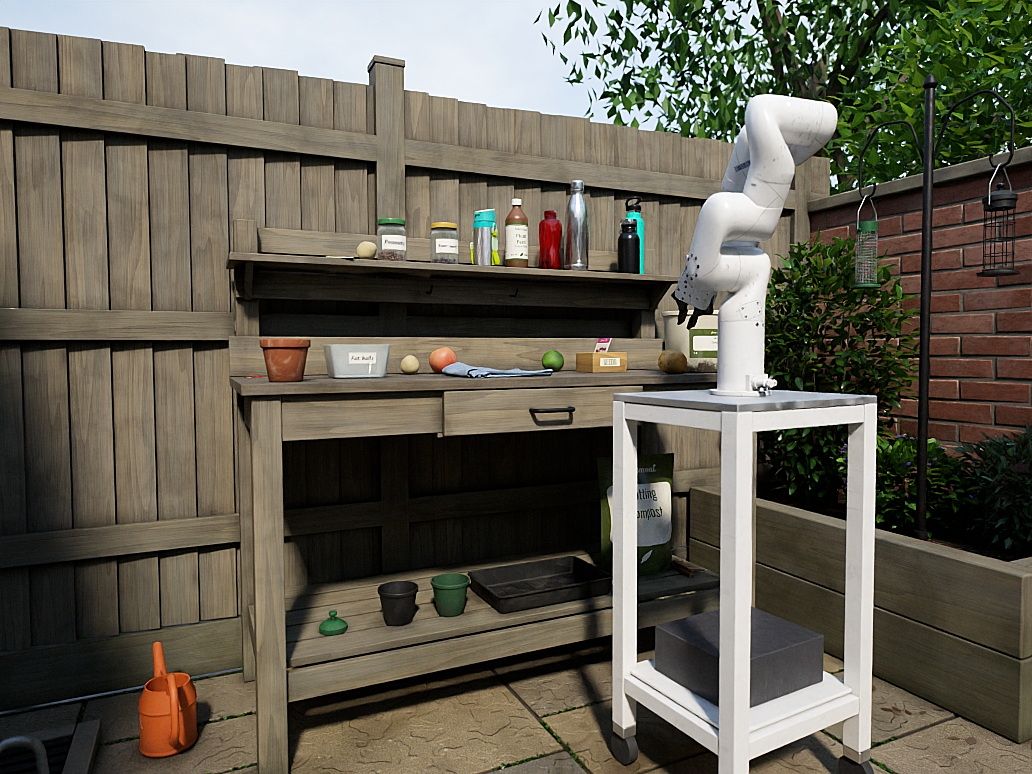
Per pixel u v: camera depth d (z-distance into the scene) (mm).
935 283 2428
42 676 1814
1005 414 2227
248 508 1920
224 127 1932
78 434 1838
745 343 1419
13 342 1763
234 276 1901
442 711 1776
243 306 1895
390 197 2138
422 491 2246
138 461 1896
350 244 2061
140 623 1914
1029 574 1613
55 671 1826
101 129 1807
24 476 1783
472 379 1637
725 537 1248
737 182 1502
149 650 1920
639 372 2118
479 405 1646
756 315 1419
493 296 2191
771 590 2300
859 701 1425
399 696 1855
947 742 1626
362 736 1662
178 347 1927
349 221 2116
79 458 1841
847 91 5078
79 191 1816
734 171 1496
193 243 1939
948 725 1700
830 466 2533
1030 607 1613
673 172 2623
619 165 2525
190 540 1935
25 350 1782
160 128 1865
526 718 1741
